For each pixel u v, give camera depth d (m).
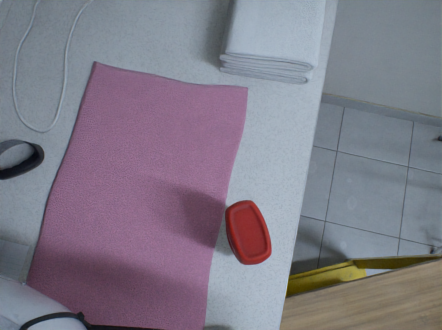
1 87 0.726
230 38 0.649
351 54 1.312
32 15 0.754
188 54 0.738
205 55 0.738
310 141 0.696
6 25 0.756
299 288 1.360
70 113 0.712
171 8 0.762
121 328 0.364
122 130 0.700
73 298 0.632
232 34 0.650
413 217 1.563
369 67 1.361
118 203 0.668
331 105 1.680
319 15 0.658
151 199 0.670
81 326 0.330
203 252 0.647
